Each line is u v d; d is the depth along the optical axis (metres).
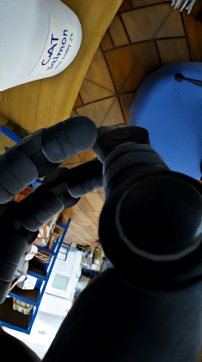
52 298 2.939
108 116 0.587
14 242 0.054
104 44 0.339
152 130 0.406
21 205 0.065
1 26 0.057
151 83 0.315
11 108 0.396
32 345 0.841
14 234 0.056
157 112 0.355
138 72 0.401
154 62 0.351
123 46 0.332
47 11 0.076
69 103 0.352
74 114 0.617
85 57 0.241
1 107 0.397
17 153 0.051
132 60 0.369
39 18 0.075
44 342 1.035
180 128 0.367
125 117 0.569
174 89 0.285
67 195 0.076
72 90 0.319
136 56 0.352
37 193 0.069
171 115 0.347
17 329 0.557
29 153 0.054
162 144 0.434
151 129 0.405
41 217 0.067
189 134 0.370
